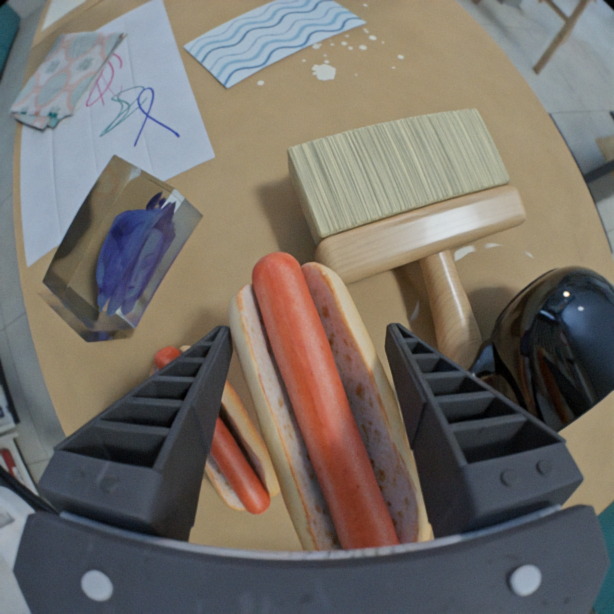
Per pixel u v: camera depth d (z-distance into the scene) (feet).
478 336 0.676
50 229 0.798
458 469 0.199
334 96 0.795
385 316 0.785
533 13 3.460
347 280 0.631
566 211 0.783
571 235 0.782
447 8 0.800
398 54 0.796
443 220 0.618
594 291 0.448
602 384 0.380
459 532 0.177
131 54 0.806
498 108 0.791
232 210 0.792
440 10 0.799
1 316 3.454
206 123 0.798
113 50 0.794
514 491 0.169
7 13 2.559
